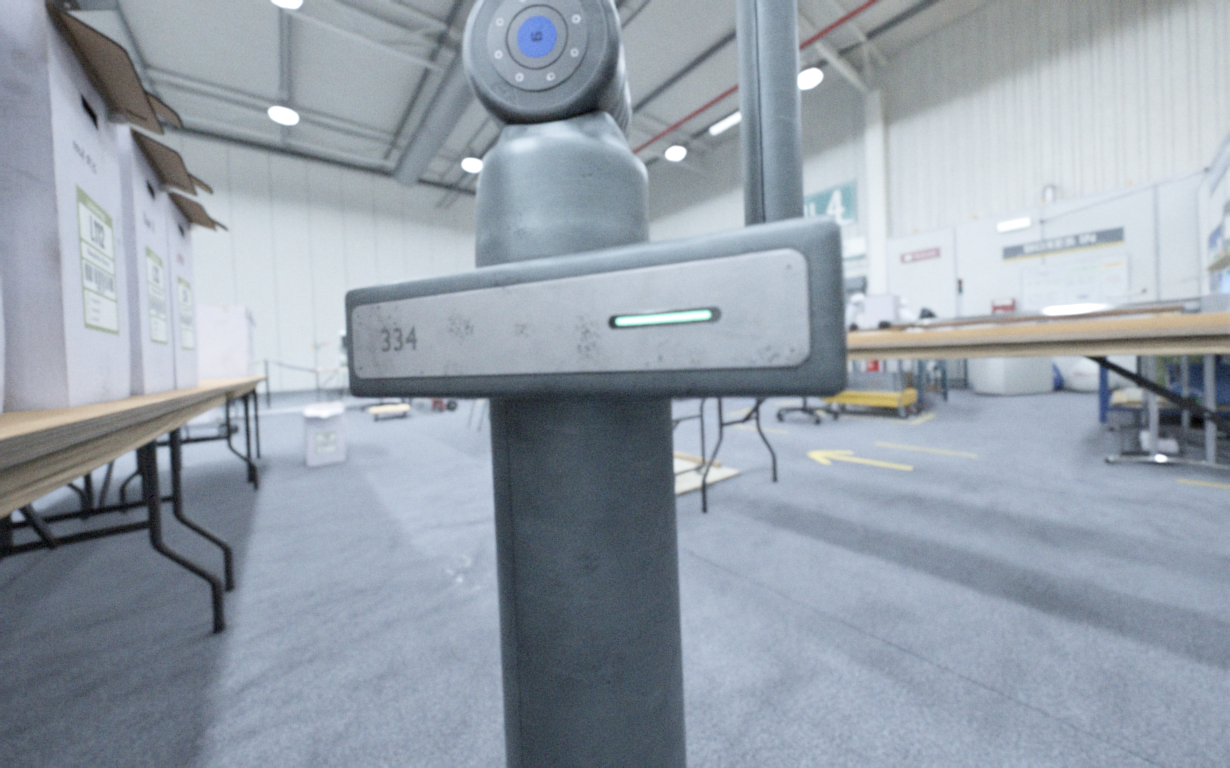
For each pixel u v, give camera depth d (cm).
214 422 467.0
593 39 30.0
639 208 32.9
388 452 357.9
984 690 87.7
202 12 932.8
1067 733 77.4
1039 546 147.4
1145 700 83.6
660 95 1302.7
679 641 36.1
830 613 115.3
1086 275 571.7
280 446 408.9
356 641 112.2
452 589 136.0
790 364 17.7
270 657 107.4
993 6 998.1
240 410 823.3
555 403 30.4
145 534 195.1
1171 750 73.4
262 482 278.2
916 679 91.3
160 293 76.2
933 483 218.4
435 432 452.8
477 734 82.5
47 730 87.9
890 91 1171.7
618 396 21.4
